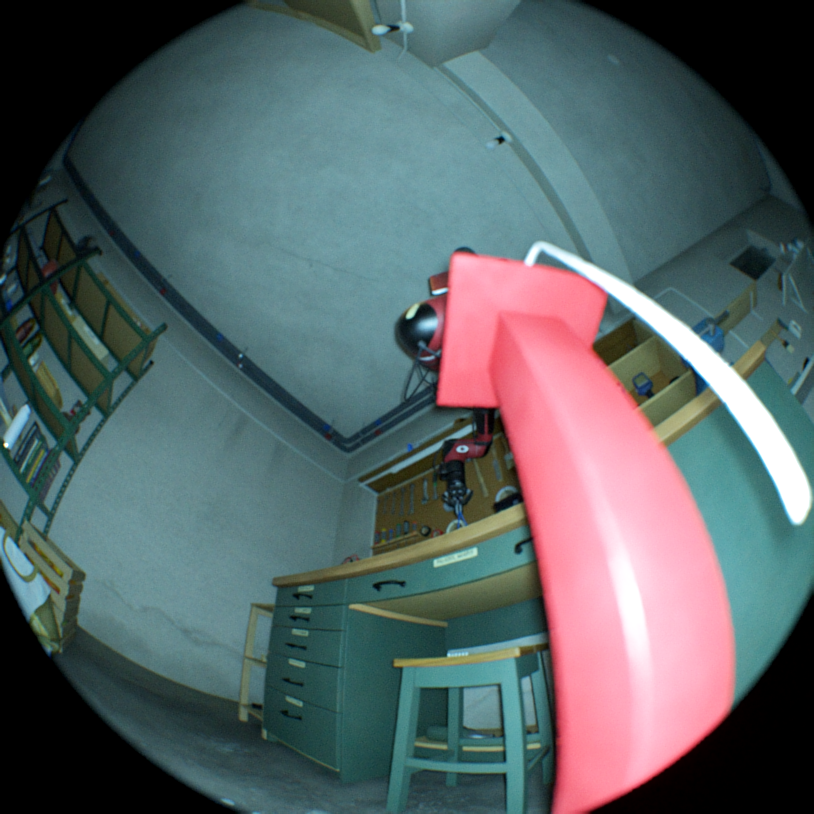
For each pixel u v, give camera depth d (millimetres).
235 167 1132
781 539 131
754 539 201
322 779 257
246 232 1446
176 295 1526
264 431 2100
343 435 2563
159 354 1515
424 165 1257
